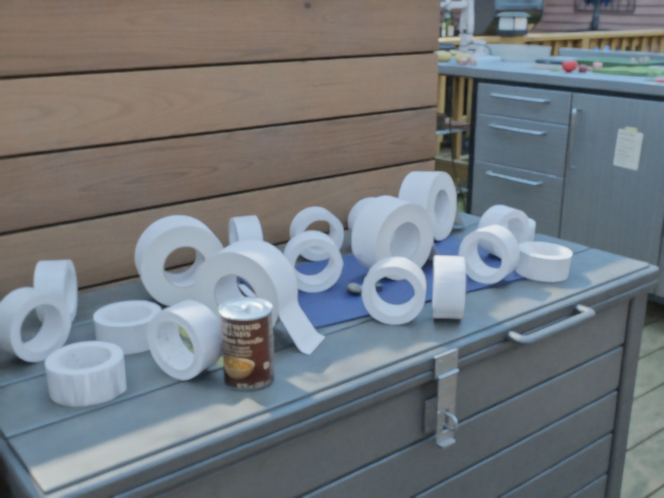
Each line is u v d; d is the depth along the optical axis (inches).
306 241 57.17
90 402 42.35
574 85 113.09
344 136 75.86
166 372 45.89
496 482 58.69
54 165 58.81
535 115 119.99
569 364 61.19
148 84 61.99
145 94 62.03
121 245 63.86
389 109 78.73
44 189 58.77
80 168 60.14
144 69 64.51
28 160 57.51
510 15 151.63
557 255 63.05
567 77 113.75
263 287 48.55
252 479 43.10
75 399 42.15
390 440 49.72
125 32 59.81
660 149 104.95
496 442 57.38
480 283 60.15
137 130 62.34
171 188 65.47
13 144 56.58
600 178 113.12
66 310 48.62
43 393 43.79
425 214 60.98
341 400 44.77
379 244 58.69
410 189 68.96
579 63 129.16
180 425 40.48
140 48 60.87
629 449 83.32
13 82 55.54
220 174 68.13
